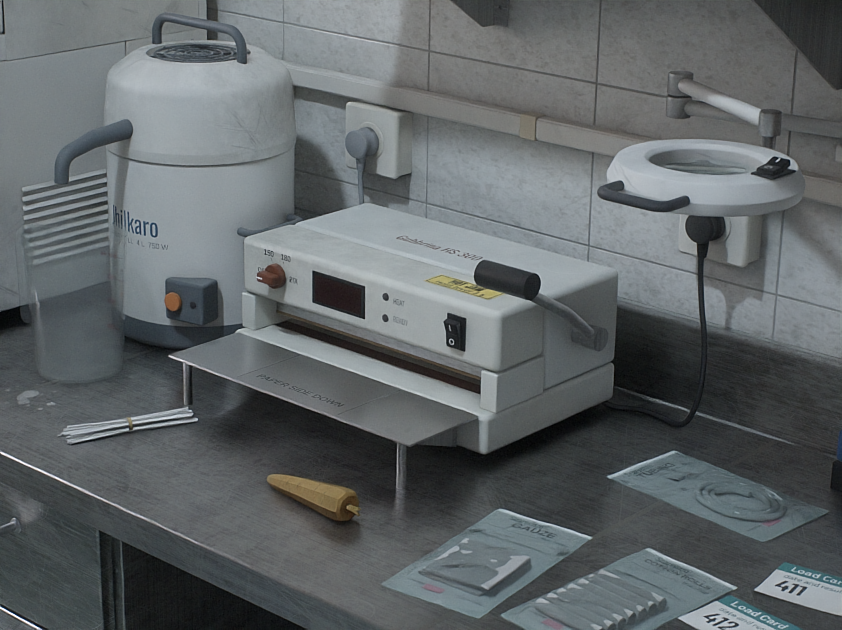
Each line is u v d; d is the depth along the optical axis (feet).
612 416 6.808
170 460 6.367
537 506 6.072
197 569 5.815
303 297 6.838
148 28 7.835
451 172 7.470
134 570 6.333
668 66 6.655
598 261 7.076
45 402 6.839
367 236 7.016
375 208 7.375
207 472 6.279
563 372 6.576
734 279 6.680
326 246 6.888
